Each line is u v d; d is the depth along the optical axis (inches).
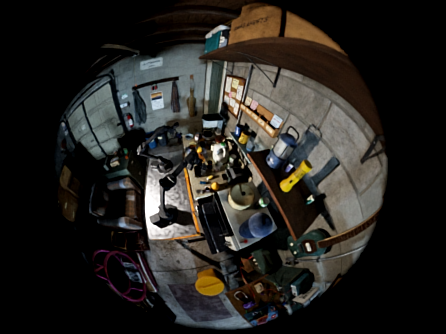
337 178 10.95
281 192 17.03
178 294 22.31
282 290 9.52
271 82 19.19
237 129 36.20
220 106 54.97
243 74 29.46
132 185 50.63
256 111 29.88
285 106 19.90
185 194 39.60
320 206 14.70
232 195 27.05
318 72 5.32
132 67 36.11
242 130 36.22
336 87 4.88
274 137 25.43
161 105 77.12
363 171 4.78
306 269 11.72
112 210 37.04
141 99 61.32
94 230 26.82
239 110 38.48
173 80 63.48
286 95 18.30
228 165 43.92
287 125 21.23
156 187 39.25
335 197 11.13
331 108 9.36
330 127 10.98
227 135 56.31
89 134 46.48
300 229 12.29
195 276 35.85
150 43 23.00
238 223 25.10
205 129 54.45
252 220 23.48
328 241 8.49
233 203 25.82
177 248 47.01
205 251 48.73
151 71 48.84
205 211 36.09
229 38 10.75
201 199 40.75
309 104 13.78
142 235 42.73
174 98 72.58
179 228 30.75
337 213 9.91
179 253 45.03
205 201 44.27
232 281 35.11
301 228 12.39
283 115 21.42
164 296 17.20
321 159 14.45
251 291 16.47
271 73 19.05
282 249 25.80
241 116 39.51
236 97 37.67
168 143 103.88
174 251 45.21
